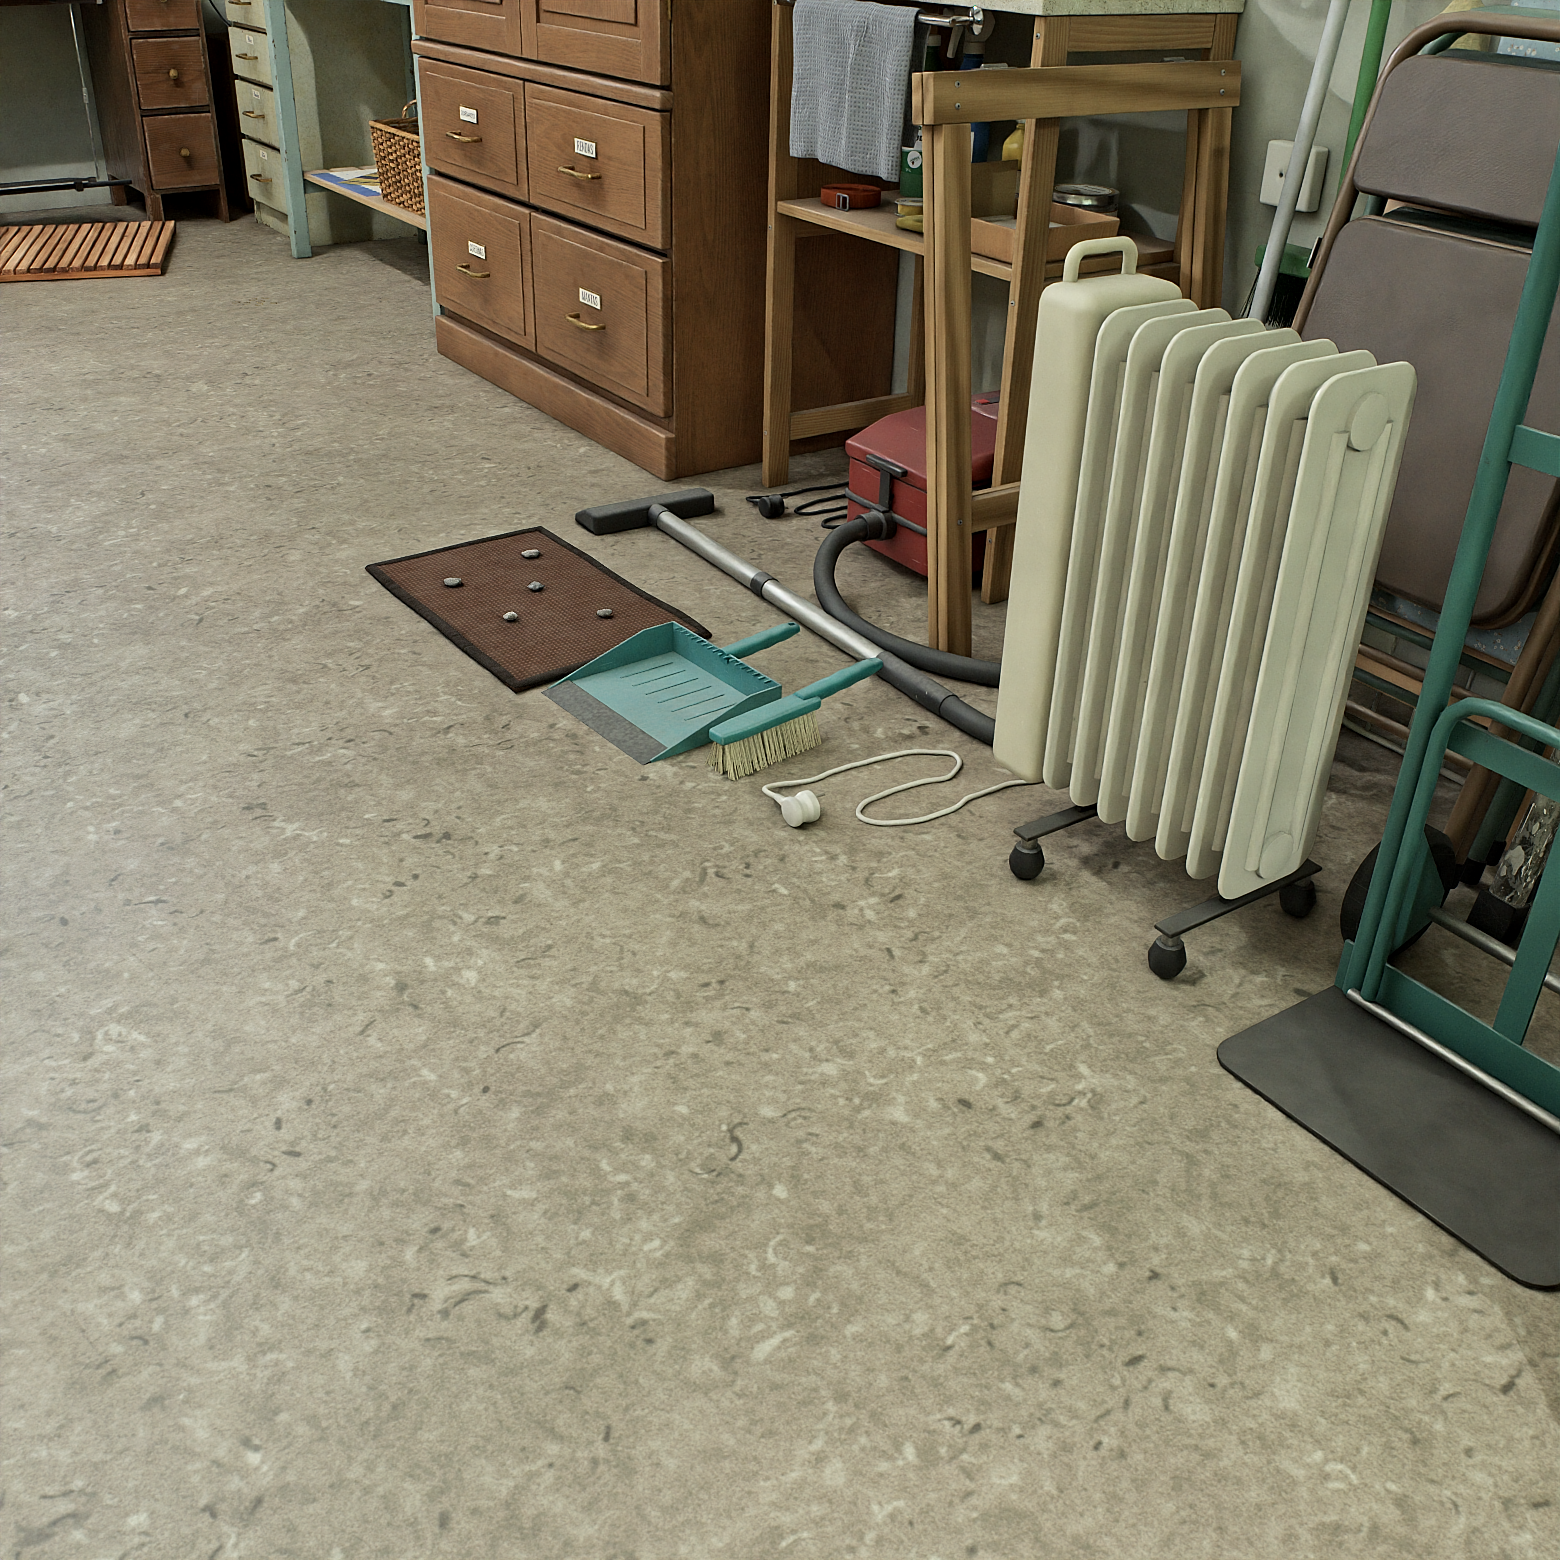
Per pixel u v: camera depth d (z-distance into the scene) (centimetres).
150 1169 131.1
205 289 402.3
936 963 159.1
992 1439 110.4
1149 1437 110.8
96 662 213.6
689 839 178.3
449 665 215.3
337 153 442.4
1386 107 168.8
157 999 150.8
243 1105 138.2
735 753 189.7
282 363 343.5
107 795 183.3
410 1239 125.3
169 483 275.7
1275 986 157.1
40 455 287.4
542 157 287.3
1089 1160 135.1
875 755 196.3
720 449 286.1
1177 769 154.6
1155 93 206.7
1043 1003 153.9
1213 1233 128.0
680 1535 103.3
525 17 279.4
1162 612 149.5
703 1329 118.3
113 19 443.9
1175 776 154.9
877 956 159.9
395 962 156.9
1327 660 145.9
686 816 182.6
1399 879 143.5
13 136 480.0
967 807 185.9
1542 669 160.8
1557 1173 133.9
